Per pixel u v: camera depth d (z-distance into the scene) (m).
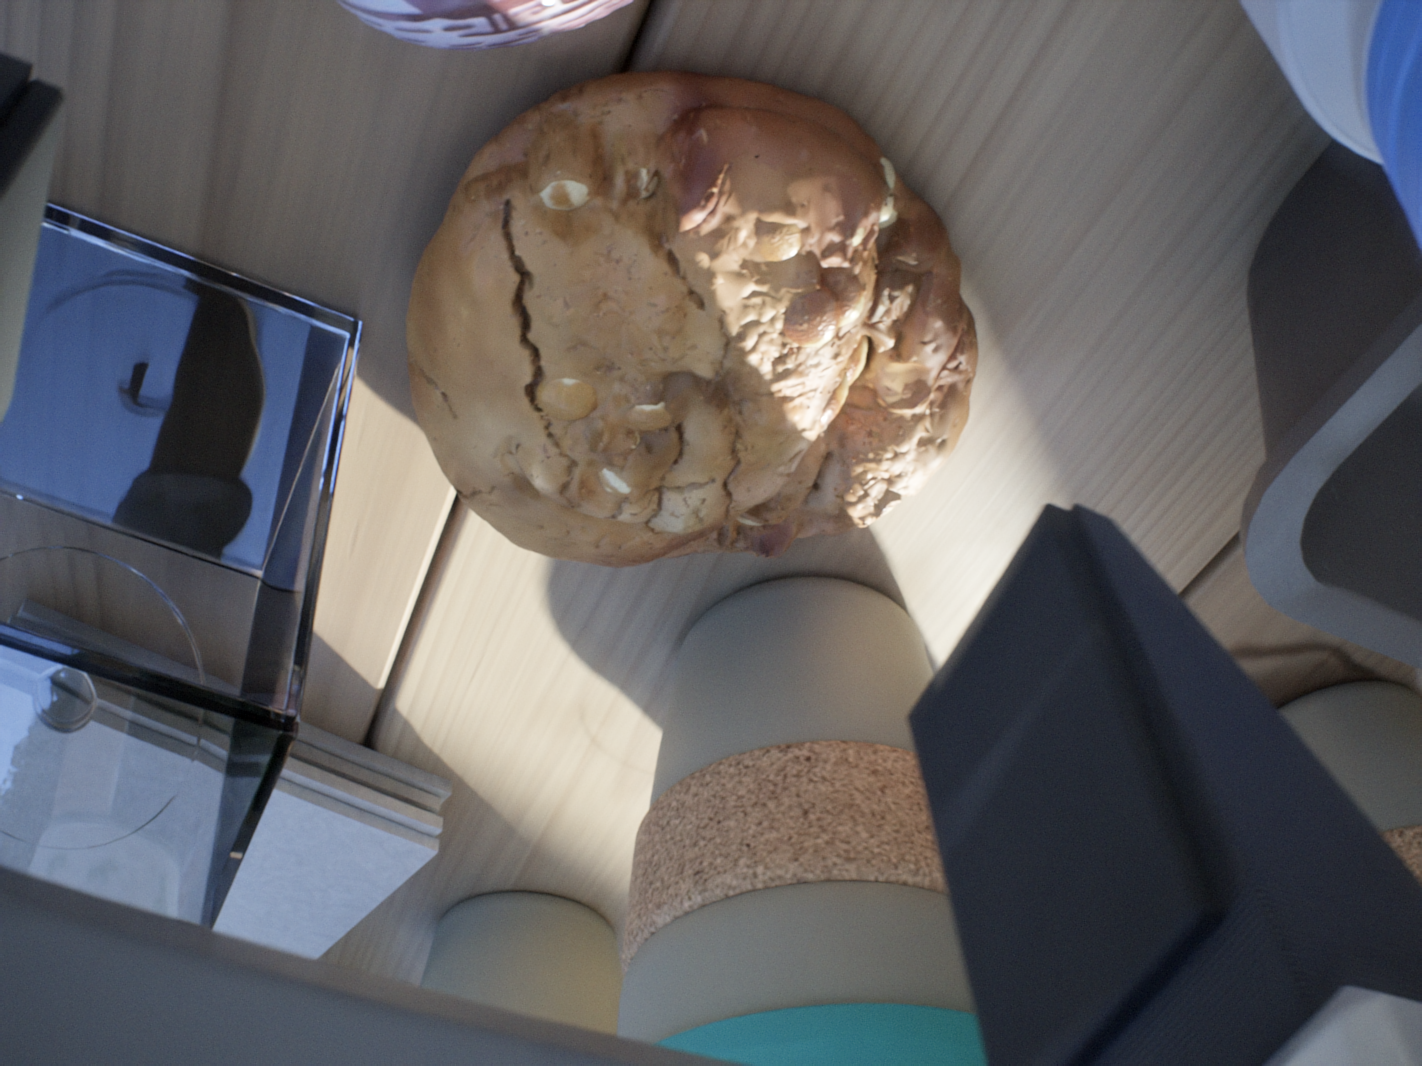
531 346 0.223
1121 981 0.066
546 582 0.312
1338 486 0.240
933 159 0.232
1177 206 0.240
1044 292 0.254
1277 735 0.075
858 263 0.217
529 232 0.213
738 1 0.210
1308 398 0.212
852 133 0.219
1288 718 0.351
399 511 0.293
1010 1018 0.073
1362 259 0.208
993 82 0.221
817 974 0.245
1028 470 0.289
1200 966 0.064
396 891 0.420
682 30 0.214
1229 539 0.307
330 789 0.347
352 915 0.391
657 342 0.220
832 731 0.279
